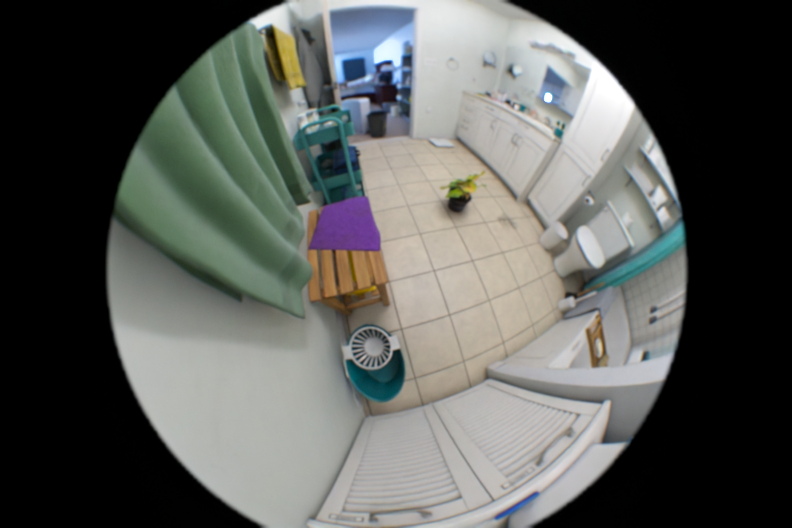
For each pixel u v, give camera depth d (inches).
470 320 36.85
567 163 26.71
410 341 35.24
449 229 47.68
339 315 35.68
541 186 42.26
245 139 6.83
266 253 10.05
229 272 6.09
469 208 51.65
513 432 9.47
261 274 9.69
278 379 10.65
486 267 42.56
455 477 6.12
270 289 10.05
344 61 106.10
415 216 49.64
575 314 28.17
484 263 43.07
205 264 4.33
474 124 55.87
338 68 118.85
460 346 34.41
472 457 8.34
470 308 38.06
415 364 33.06
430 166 62.03
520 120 32.32
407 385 31.04
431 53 27.63
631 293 15.40
